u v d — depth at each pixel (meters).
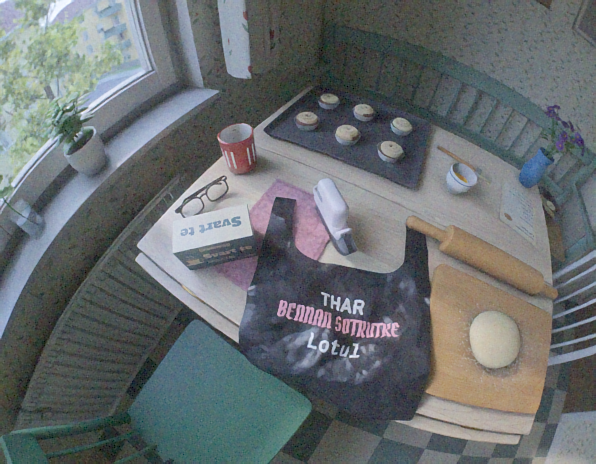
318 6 0.897
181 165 0.717
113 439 0.287
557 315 0.530
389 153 0.551
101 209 0.494
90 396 0.473
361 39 0.974
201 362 0.543
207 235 0.353
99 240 0.517
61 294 0.418
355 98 0.747
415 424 0.282
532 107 0.728
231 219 0.371
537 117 0.742
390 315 0.364
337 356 0.326
